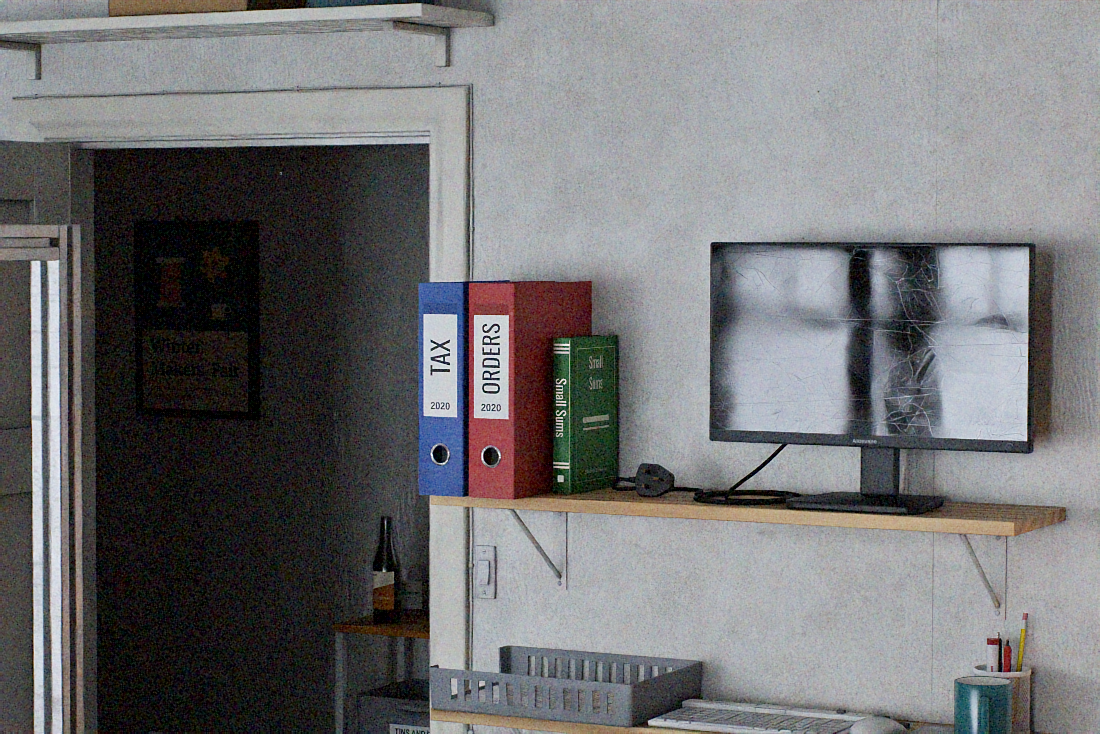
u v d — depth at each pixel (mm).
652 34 4208
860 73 4053
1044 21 3920
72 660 3048
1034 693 3969
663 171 4209
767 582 4157
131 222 6331
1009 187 3954
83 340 4846
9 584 4623
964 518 3770
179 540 6306
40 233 2970
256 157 6163
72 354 3030
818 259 3929
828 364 3928
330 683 6131
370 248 6034
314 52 4492
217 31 4449
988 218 3971
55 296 3006
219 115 4564
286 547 6170
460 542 4384
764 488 4153
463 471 4067
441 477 4083
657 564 4242
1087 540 3923
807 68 4092
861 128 4056
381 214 6017
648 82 4214
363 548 6076
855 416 3912
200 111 4582
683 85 4187
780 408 3966
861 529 4083
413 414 6001
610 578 4281
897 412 3883
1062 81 3911
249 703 6235
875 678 4083
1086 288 3908
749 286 3980
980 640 4004
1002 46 3950
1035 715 3970
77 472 3041
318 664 6144
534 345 4080
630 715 3992
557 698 4043
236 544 6233
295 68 4511
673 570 4230
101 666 6425
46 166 4672
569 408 4104
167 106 4612
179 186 6264
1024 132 3940
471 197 4362
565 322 4183
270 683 6206
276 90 4524
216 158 6213
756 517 3901
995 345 3811
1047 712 3961
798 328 3947
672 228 4206
